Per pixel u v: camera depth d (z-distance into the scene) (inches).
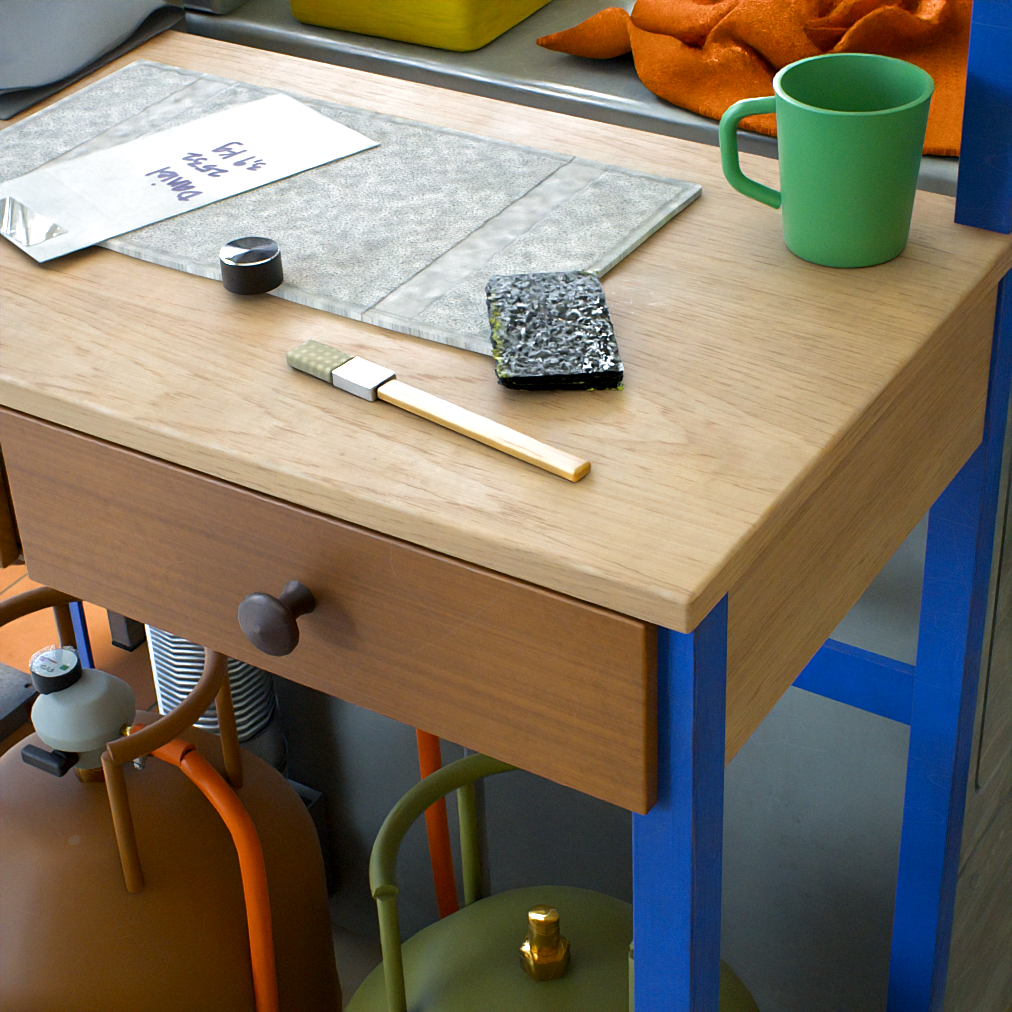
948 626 46.96
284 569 36.45
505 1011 49.48
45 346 38.83
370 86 48.76
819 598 37.55
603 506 33.72
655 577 32.04
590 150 45.32
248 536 36.53
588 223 41.94
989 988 69.15
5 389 38.08
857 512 38.11
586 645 33.29
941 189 48.78
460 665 35.19
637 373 37.24
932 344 38.40
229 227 42.40
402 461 35.07
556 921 49.55
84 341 38.94
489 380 37.21
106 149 45.70
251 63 50.22
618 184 43.46
